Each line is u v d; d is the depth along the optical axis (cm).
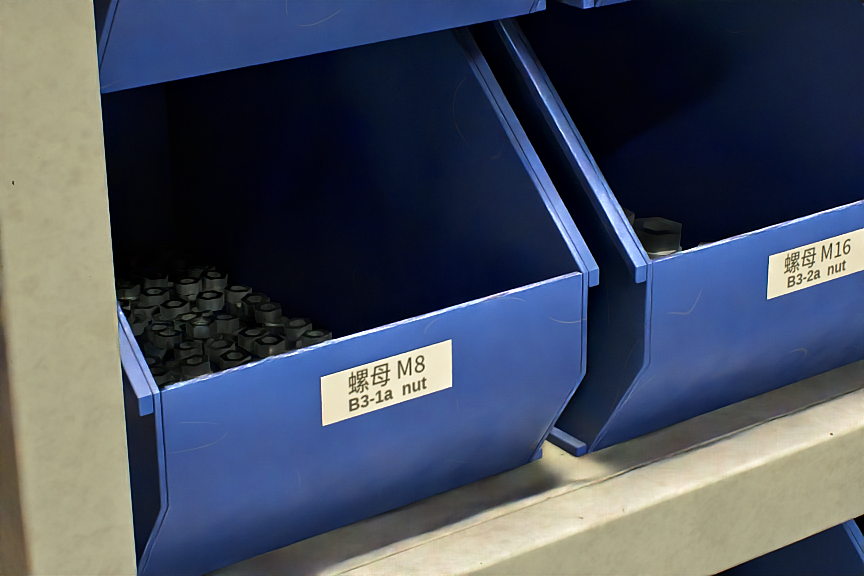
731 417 91.0
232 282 106.0
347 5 72.8
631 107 110.5
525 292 79.0
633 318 82.9
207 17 69.2
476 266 86.7
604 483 85.0
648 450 88.0
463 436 80.9
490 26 86.5
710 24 103.8
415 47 86.8
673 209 109.5
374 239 93.2
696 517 85.6
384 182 91.3
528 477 85.7
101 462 66.7
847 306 90.0
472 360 78.4
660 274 82.0
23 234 62.5
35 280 63.2
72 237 63.5
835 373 95.5
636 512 83.2
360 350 75.0
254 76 99.0
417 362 76.7
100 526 67.4
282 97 97.2
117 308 71.2
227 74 101.3
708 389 89.2
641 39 108.5
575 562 81.9
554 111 83.5
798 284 87.1
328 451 75.5
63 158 62.5
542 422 84.1
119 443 66.9
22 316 63.3
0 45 60.1
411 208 89.9
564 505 83.2
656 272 81.8
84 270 64.1
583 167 82.6
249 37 71.3
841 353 94.7
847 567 104.5
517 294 78.8
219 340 96.1
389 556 79.6
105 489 67.1
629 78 110.1
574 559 81.9
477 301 77.8
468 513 82.7
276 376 73.0
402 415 77.1
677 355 84.0
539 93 83.7
